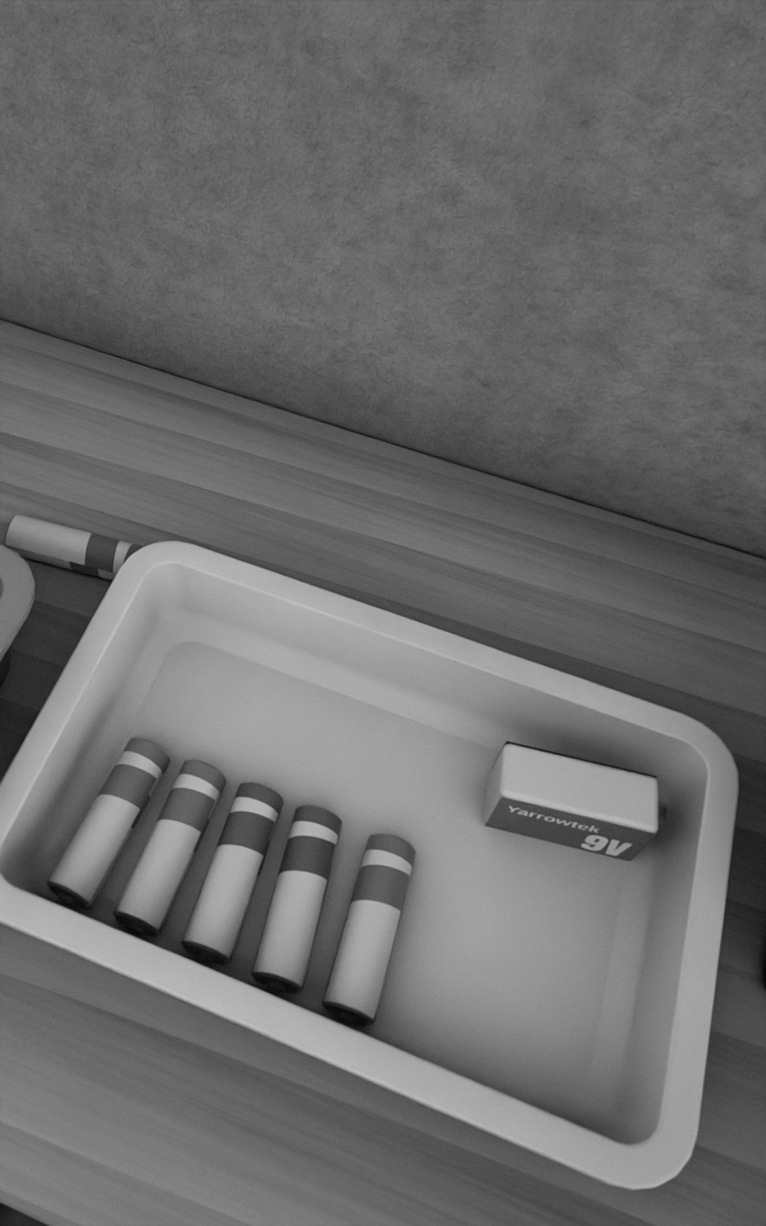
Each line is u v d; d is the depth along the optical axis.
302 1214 0.280
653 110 0.293
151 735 0.350
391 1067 0.274
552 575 0.397
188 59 0.333
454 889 0.325
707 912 0.299
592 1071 0.298
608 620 0.387
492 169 0.324
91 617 0.379
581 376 0.372
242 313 0.408
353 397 0.421
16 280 0.442
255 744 0.349
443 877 0.327
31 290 0.443
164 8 0.323
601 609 0.389
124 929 0.310
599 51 0.287
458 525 0.408
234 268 0.392
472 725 0.354
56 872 0.312
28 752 0.318
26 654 0.370
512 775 0.319
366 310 0.384
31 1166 0.284
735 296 0.328
